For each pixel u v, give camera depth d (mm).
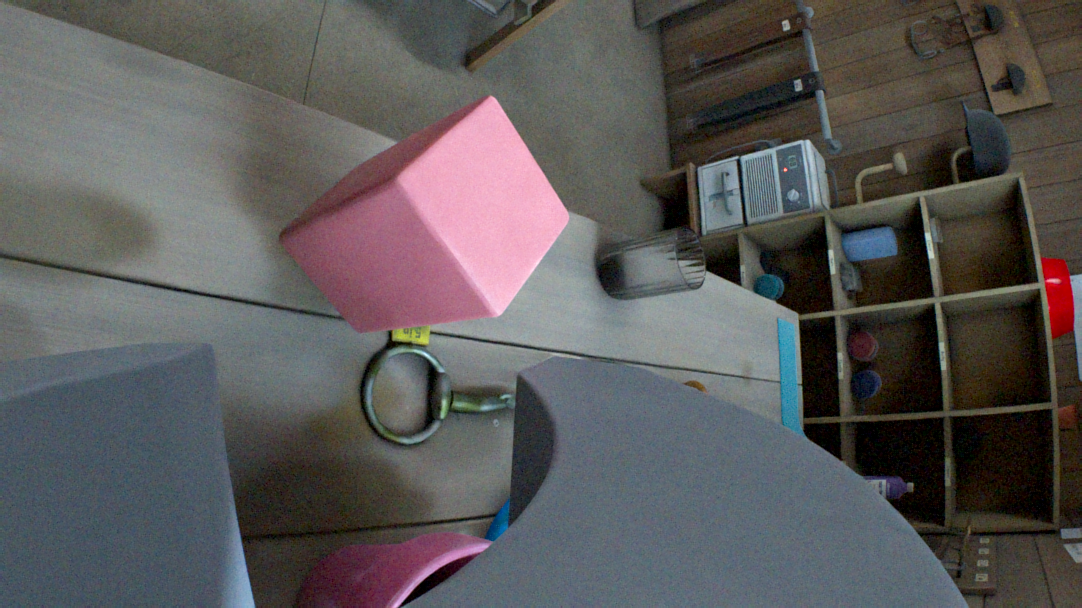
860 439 1761
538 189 278
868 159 2055
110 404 50
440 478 431
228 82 342
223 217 333
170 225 307
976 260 1713
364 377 396
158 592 56
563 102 2144
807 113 2265
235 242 338
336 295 311
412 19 1634
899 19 2004
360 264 275
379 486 390
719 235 2123
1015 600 786
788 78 2345
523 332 521
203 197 324
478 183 249
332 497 362
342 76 1432
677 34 2813
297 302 365
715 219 2210
